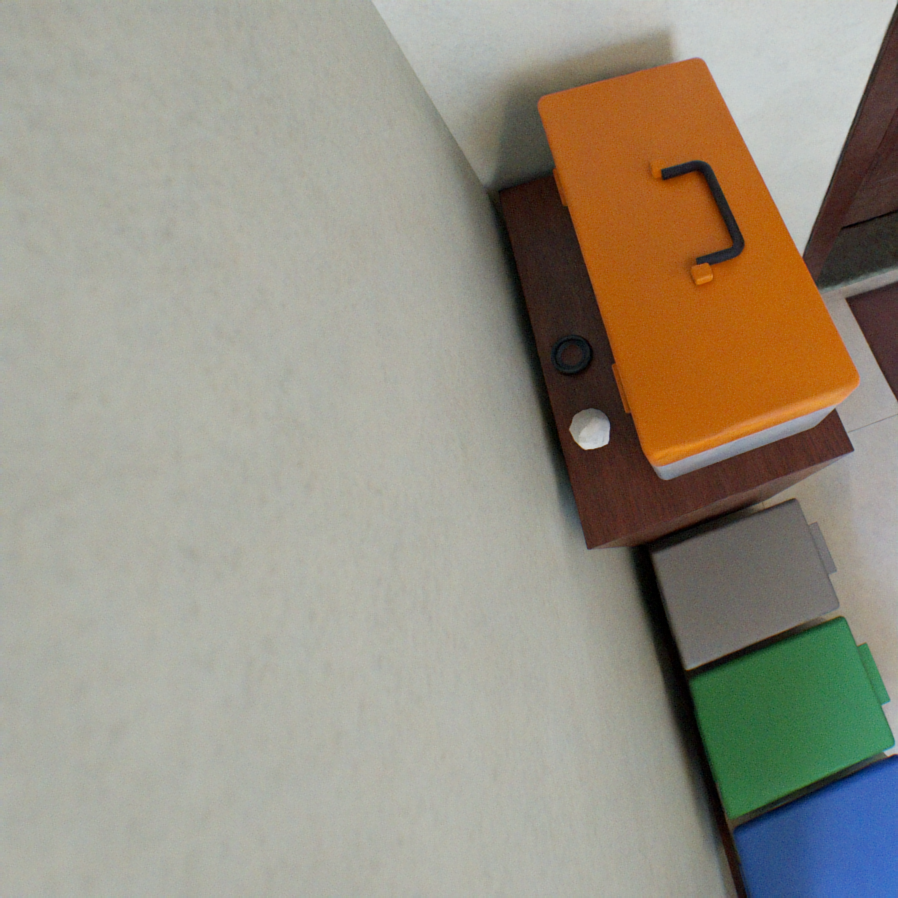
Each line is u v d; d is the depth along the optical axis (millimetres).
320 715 165
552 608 433
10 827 92
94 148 151
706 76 570
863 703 831
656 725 722
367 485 230
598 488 568
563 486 623
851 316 1520
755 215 500
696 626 874
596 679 496
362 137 353
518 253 682
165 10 199
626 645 693
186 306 165
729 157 527
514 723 297
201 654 134
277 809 141
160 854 112
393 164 396
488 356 484
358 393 247
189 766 123
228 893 123
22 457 110
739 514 1312
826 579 900
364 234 308
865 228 1630
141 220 158
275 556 168
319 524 192
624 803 457
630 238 491
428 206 449
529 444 529
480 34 542
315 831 150
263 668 151
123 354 139
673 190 512
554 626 423
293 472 188
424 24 514
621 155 529
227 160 207
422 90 561
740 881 993
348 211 297
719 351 447
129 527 127
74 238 136
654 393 433
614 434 590
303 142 271
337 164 302
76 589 112
